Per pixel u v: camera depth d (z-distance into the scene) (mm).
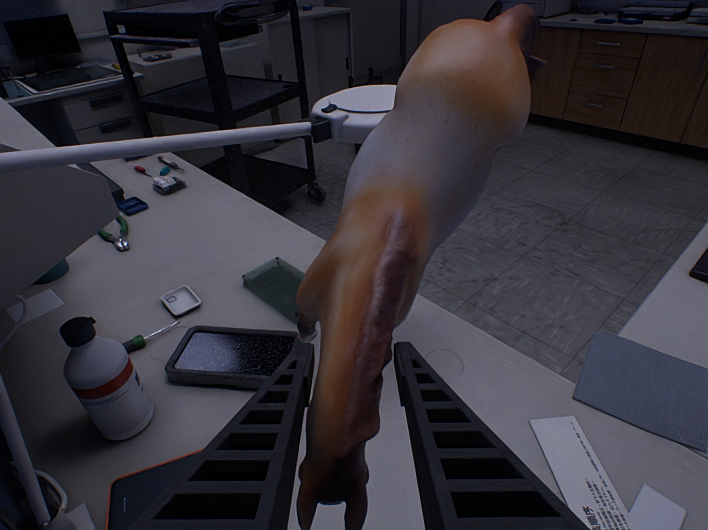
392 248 137
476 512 75
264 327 698
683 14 2807
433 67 151
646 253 2035
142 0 2793
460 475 83
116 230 979
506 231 2254
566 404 553
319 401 118
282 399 108
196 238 932
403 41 4449
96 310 755
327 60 3479
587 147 3082
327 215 2492
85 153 321
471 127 149
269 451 85
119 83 2278
